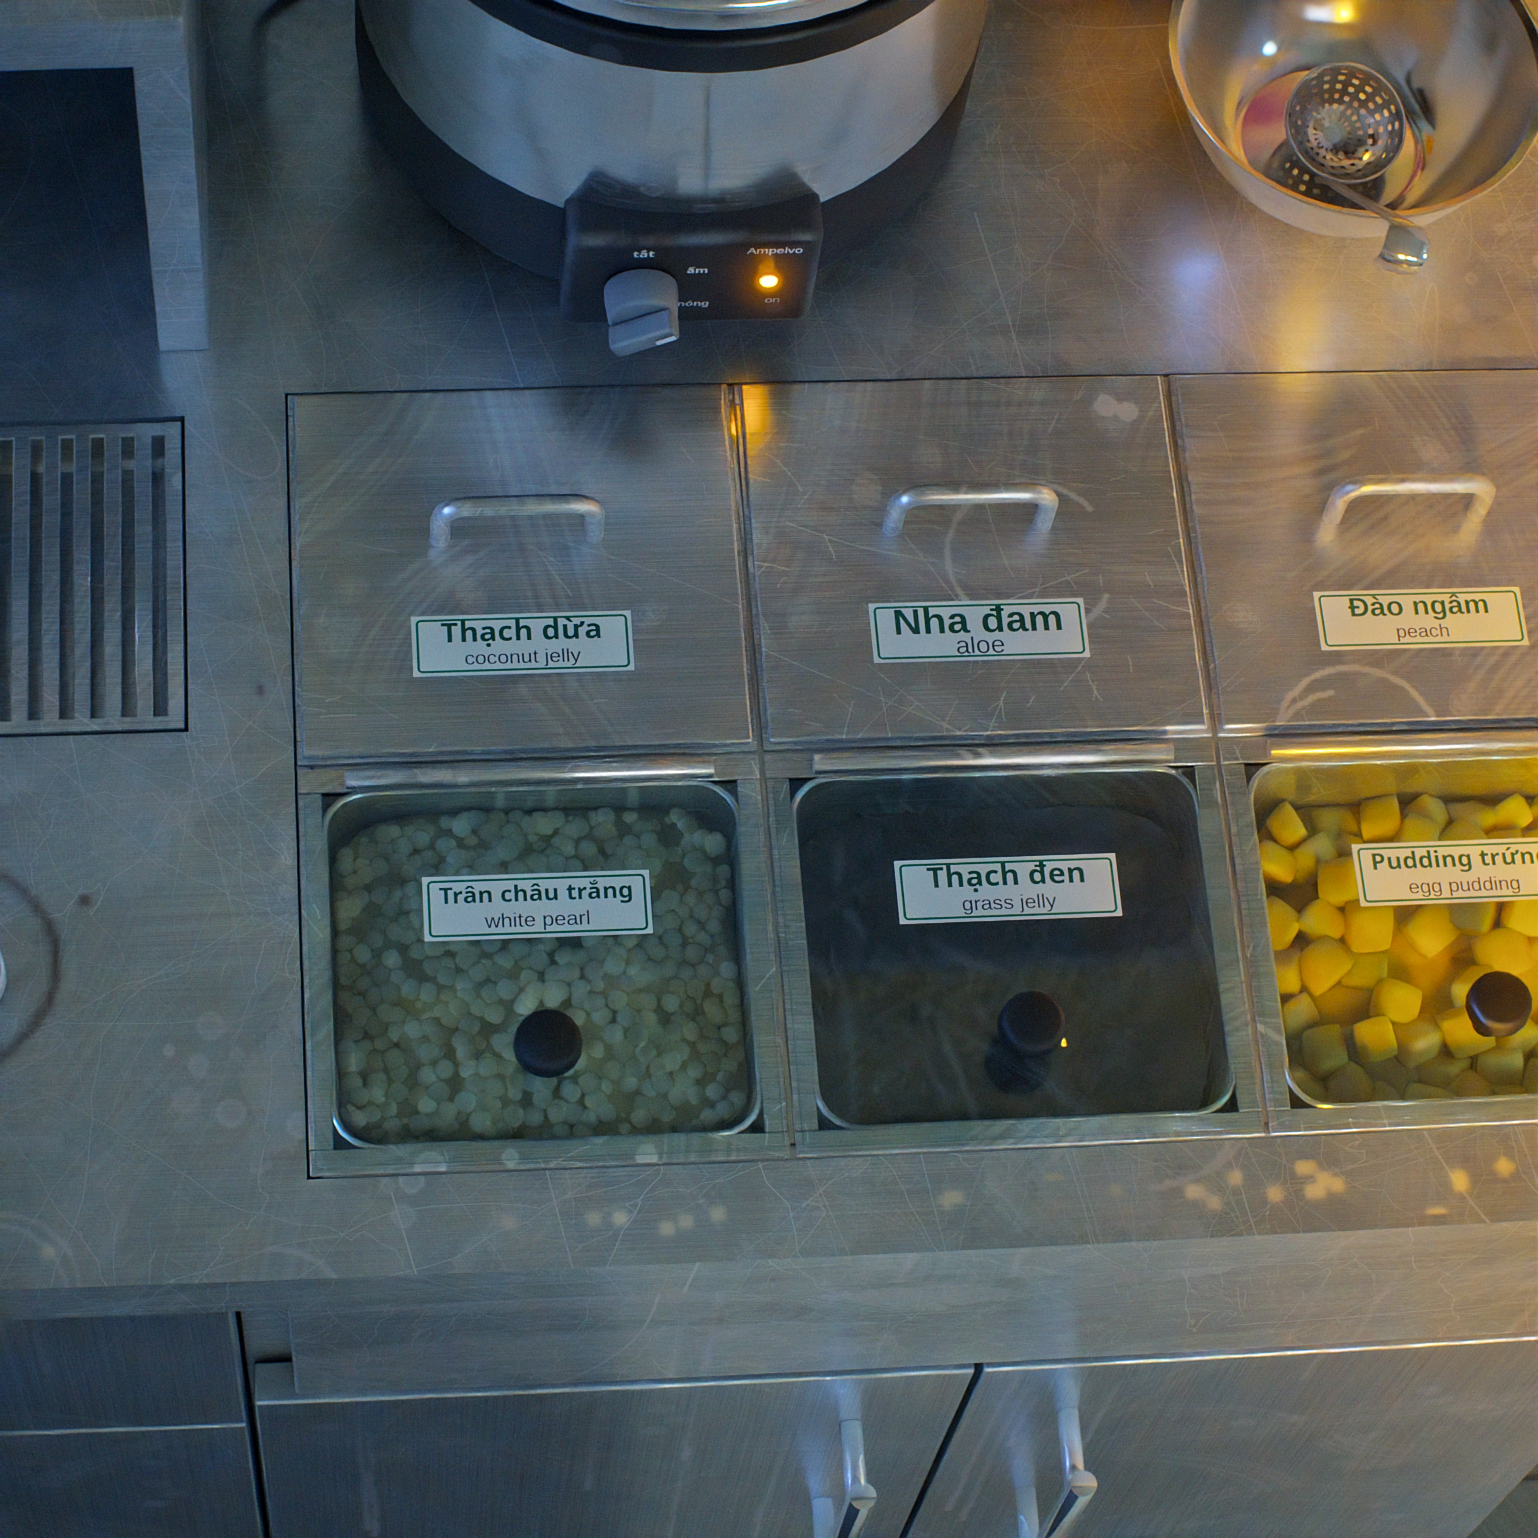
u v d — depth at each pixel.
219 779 1.524
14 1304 1.447
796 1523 1.863
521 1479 1.757
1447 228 1.680
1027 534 1.594
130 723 1.531
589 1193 1.466
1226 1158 1.492
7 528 1.587
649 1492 1.793
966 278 1.649
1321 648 1.583
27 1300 1.443
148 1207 1.449
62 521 1.590
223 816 1.518
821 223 1.557
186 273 1.551
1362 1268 1.575
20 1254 1.437
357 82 1.666
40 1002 1.479
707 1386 1.646
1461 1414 1.782
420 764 1.535
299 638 1.548
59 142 1.641
